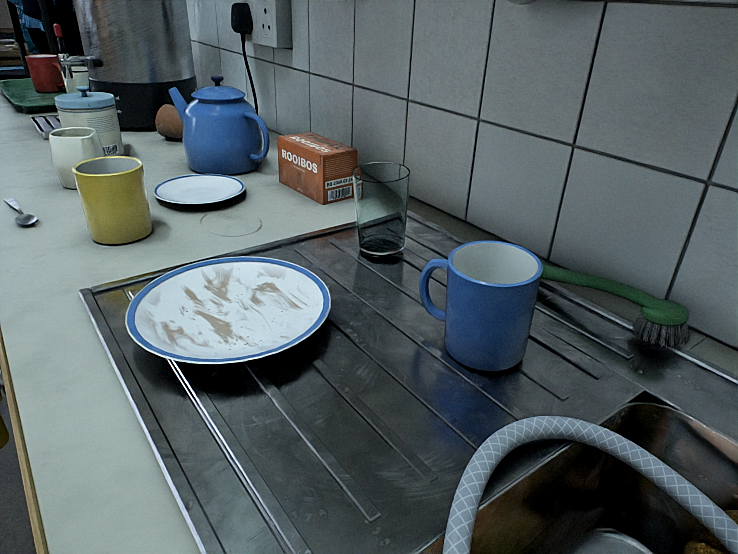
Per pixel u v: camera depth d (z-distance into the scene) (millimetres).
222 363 446
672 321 503
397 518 346
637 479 486
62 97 939
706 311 544
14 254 654
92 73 1149
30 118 1260
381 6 821
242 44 1132
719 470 431
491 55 677
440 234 748
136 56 1110
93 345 500
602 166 594
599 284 560
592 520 509
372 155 941
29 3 1779
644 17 518
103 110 941
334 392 450
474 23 686
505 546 405
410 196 888
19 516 1331
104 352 491
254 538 330
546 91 626
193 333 505
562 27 589
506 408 438
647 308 520
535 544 443
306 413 427
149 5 1081
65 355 485
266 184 914
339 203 847
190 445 393
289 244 701
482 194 752
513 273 499
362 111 931
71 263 639
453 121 760
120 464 379
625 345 527
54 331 517
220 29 1320
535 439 396
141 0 1069
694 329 567
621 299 613
